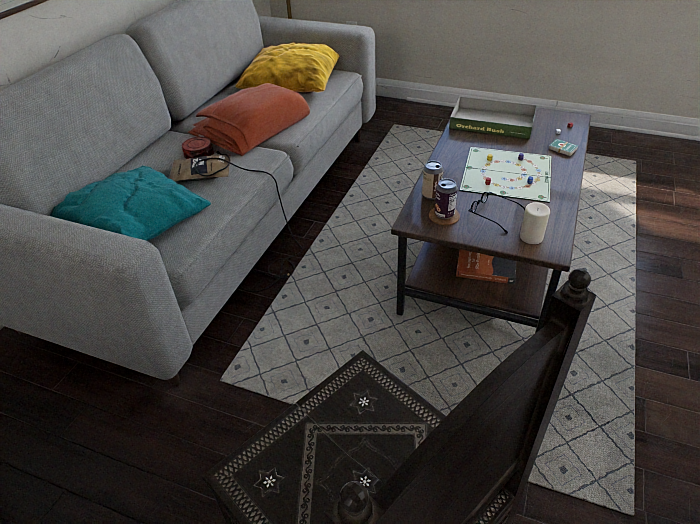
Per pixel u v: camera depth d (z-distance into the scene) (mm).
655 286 2110
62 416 1758
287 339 1963
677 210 2465
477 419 638
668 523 1450
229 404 1772
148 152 2136
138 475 1599
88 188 1762
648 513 1471
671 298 2060
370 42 2626
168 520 1498
